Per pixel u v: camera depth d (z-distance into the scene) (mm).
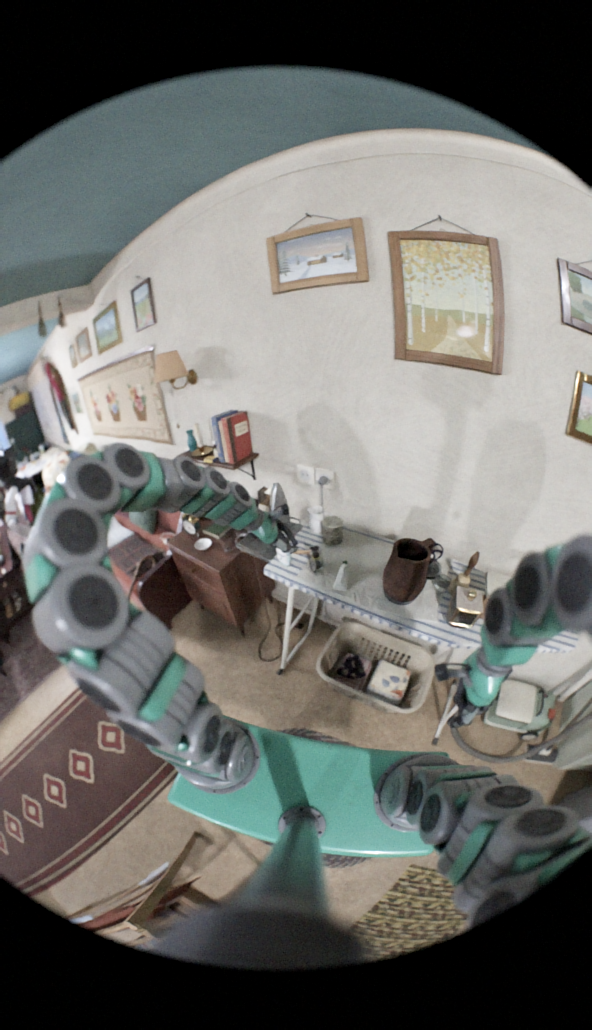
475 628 622
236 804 344
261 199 546
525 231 225
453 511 866
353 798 338
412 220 408
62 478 250
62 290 1091
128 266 1016
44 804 533
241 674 1420
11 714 970
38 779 662
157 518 1979
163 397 1455
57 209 302
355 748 434
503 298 410
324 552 963
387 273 567
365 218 471
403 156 231
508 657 227
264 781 388
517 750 714
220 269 821
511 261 327
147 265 960
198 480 482
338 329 763
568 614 122
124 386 1627
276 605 1825
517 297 388
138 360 1392
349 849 240
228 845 610
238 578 1396
